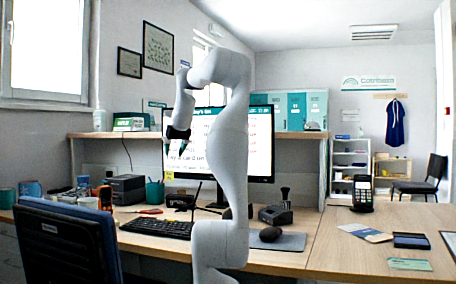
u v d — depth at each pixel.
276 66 5.595
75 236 0.799
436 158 3.204
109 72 2.221
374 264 0.807
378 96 5.001
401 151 4.929
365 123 5.116
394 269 0.764
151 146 1.773
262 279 1.583
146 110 2.644
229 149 0.645
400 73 4.868
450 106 2.968
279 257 0.890
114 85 2.278
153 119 2.717
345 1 3.252
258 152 1.367
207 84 0.931
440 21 3.133
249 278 1.608
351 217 1.274
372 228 1.116
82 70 2.055
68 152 1.886
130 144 1.824
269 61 5.635
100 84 2.140
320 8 3.501
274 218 1.180
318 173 1.448
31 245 0.904
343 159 5.255
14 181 1.531
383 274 0.743
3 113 1.467
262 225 1.205
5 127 1.480
